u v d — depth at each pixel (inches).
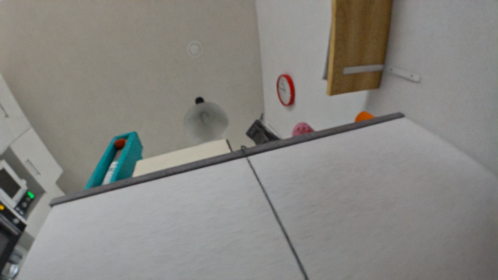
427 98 16.73
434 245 8.55
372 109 26.79
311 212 13.41
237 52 66.39
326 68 22.80
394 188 12.99
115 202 18.45
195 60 65.93
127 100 70.19
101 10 49.19
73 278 12.06
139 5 51.07
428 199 11.16
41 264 13.27
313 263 10.47
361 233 11.05
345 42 19.37
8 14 39.66
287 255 11.30
